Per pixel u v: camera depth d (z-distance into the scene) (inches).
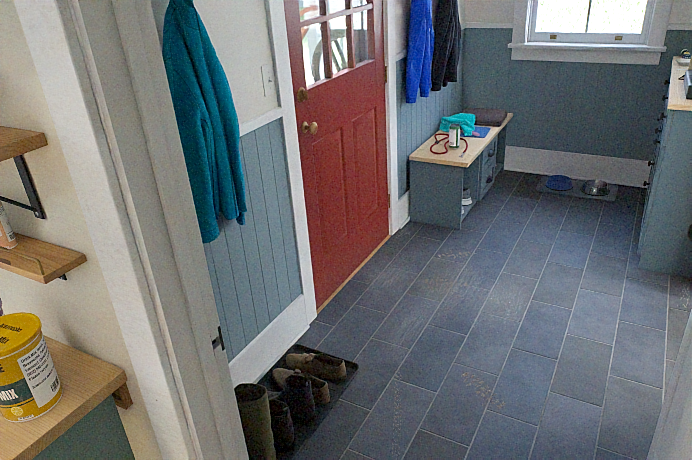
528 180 157.63
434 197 132.82
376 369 91.70
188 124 64.01
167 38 59.28
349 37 100.29
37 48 29.29
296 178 90.44
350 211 112.24
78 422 40.07
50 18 27.69
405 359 93.45
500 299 107.13
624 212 136.43
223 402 43.71
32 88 32.40
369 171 116.98
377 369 91.68
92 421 41.19
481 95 160.10
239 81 74.70
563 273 113.88
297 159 89.65
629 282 109.57
